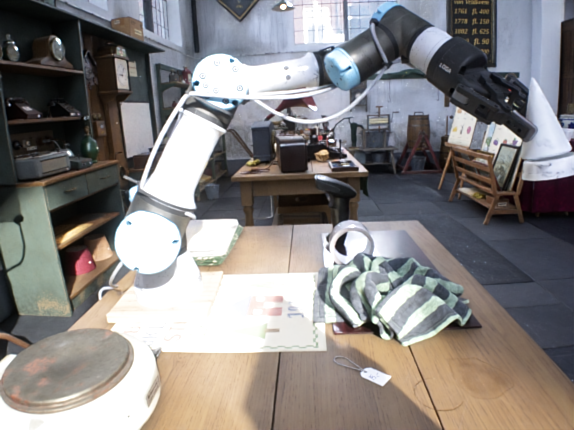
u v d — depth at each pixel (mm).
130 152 3893
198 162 534
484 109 466
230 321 636
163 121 4814
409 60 548
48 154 2131
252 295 726
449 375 470
